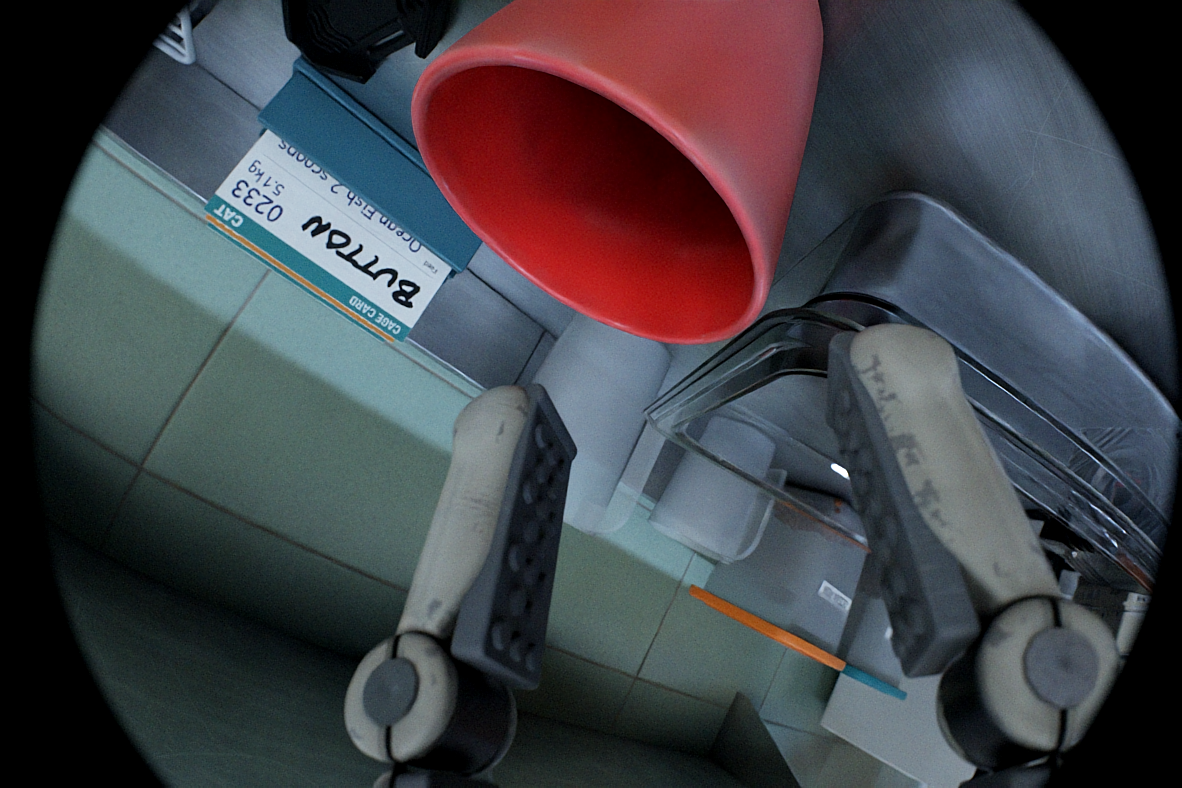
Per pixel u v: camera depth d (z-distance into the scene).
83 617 0.259
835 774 0.961
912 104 0.151
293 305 0.426
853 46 0.144
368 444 0.467
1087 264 0.162
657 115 0.089
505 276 0.456
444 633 0.050
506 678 0.053
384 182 0.320
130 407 0.362
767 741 0.688
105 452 0.352
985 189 0.163
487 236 0.173
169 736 0.226
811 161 0.193
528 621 0.056
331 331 0.444
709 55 0.097
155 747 0.209
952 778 0.636
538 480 0.064
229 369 0.401
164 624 0.324
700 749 0.733
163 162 0.343
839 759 0.963
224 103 0.363
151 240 0.362
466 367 0.489
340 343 0.449
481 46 0.093
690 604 0.700
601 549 0.614
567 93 0.172
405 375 0.482
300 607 0.440
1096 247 0.154
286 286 0.422
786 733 0.850
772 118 0.108
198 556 0.393
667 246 0.184
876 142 0.171
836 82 0.158
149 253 0.362
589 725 0.620
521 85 0.153
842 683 0.837
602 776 0.494
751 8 0.108
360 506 0.466
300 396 0.433
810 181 0.202
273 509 0.425
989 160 0.153
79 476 0.340
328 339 0.443
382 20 0.224
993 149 0.148
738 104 0.099
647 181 0.191
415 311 0.352
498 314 0.503
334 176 0.305
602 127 0.185
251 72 0.327
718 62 0.098
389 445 0.477
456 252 0.349
